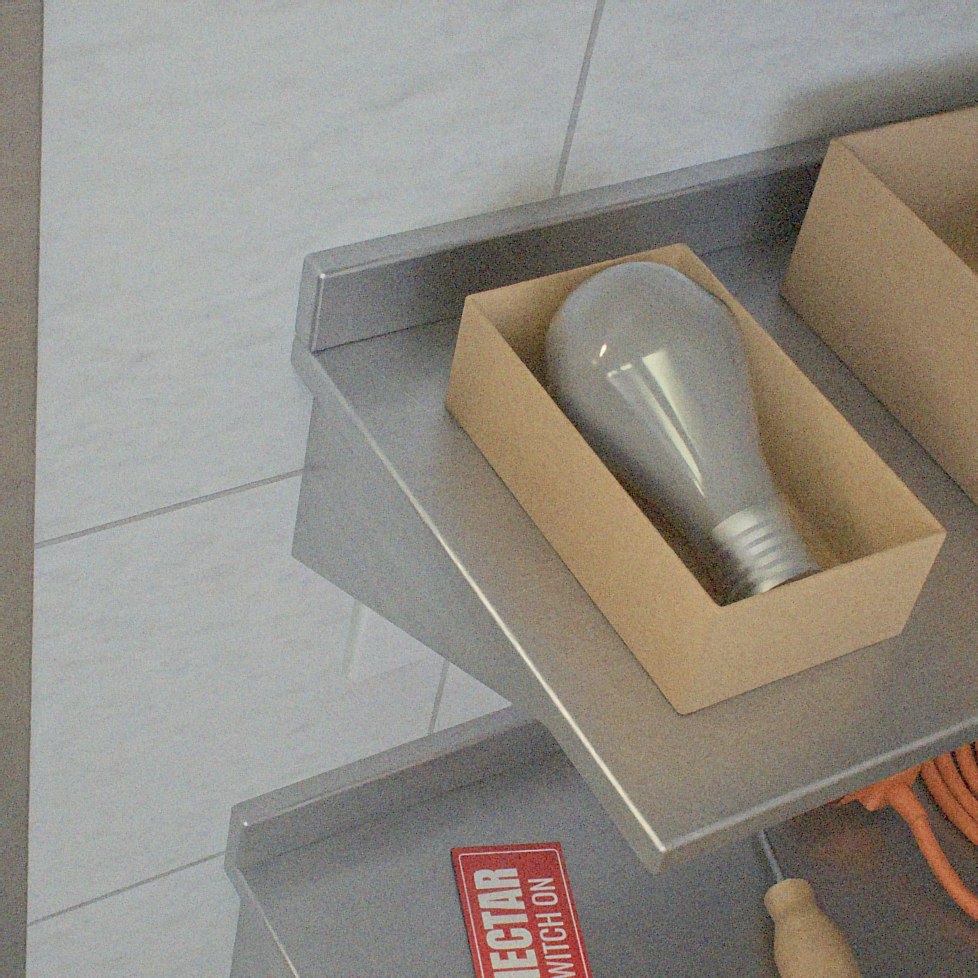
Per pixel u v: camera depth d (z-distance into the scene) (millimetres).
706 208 655
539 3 570
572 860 818
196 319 586
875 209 613
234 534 662
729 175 652
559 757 853
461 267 614
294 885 788
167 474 626
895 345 621
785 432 587
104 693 685
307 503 661
